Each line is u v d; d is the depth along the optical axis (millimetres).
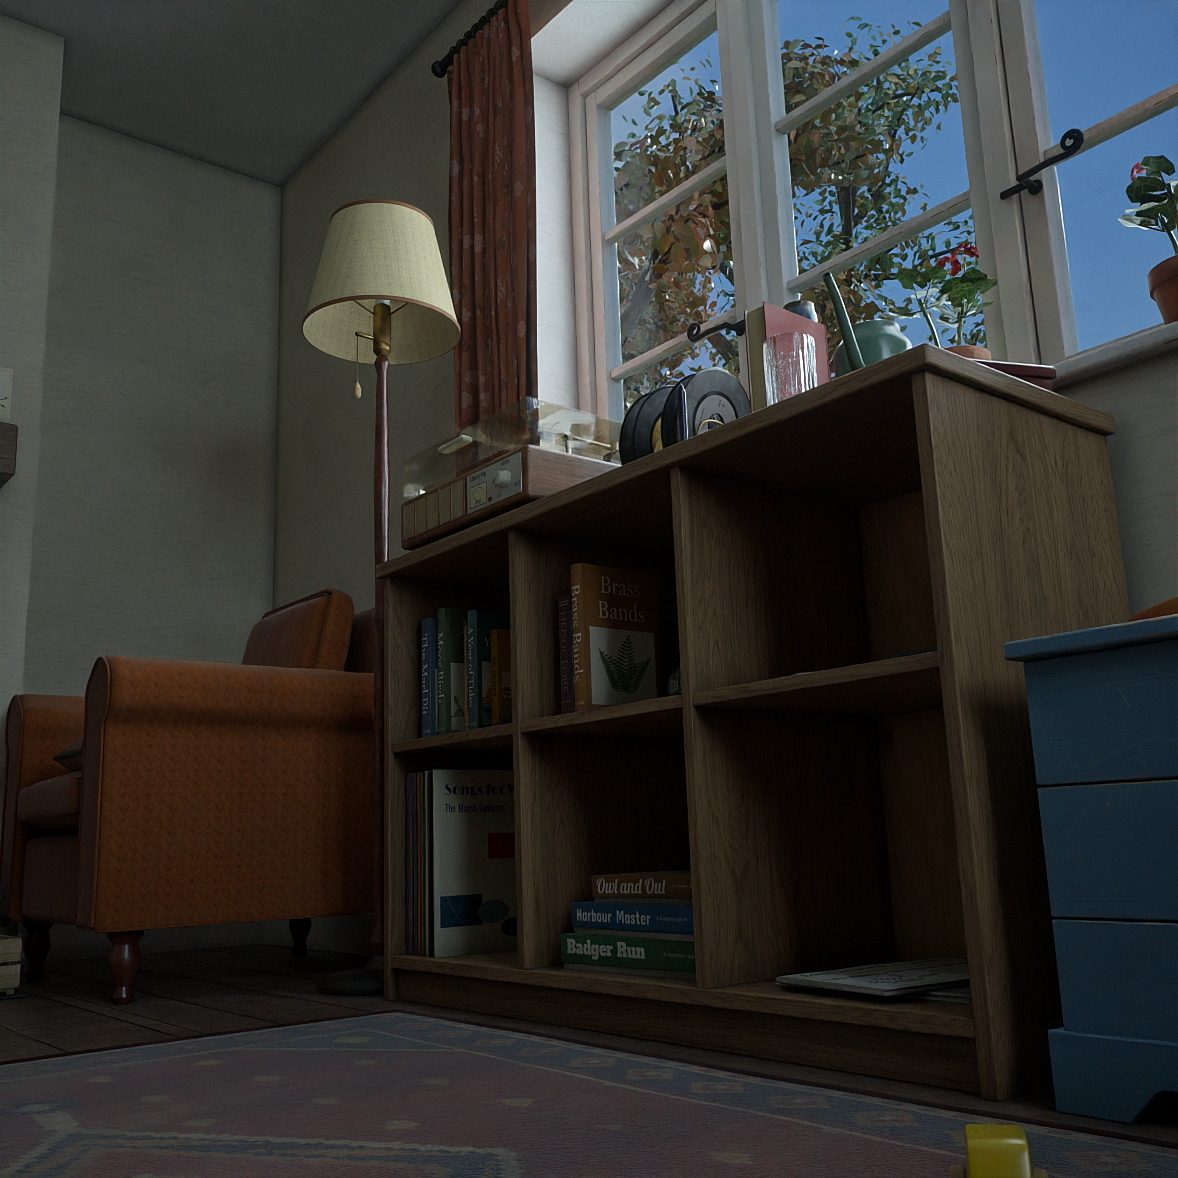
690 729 1516
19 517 2849
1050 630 1348
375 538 2385
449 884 2007
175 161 3667
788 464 1598
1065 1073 1077
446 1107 1160
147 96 3398
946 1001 1272
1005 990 1167
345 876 2376
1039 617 1338
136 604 3339
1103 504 1486
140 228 3554
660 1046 1491
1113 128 1825
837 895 1630
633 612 1854
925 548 1720
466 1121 1099
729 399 1792
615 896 1696
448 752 2149
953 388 1311
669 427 1752
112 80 3322
